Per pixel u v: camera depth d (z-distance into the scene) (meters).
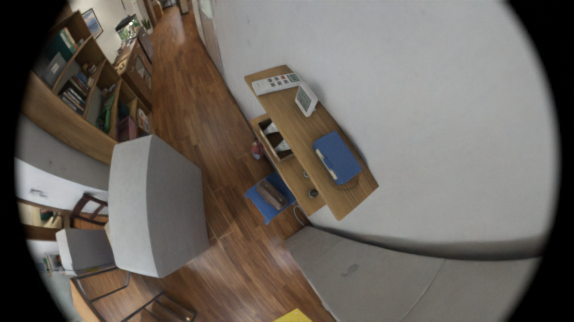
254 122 0.708
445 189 0.202
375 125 0.317
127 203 0.508
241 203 1.442
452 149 0.167
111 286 0.645
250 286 1.179
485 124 0.093
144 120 1.331
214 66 1.957
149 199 0.572
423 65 0.152
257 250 1.319
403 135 0.260
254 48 0.618
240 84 1.168
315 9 0.246
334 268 0.514
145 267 0.427
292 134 0.400
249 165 1.573
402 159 0.287
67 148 0.275
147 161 0.600
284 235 1.405
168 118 1.587
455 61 0.098
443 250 0.222
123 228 0.458
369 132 0.344
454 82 0.118
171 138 1.518
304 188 0.646
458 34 0.067
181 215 0.884
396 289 0.233
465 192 0.157
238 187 1.486
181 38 2.182
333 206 0.356
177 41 2.136
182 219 0.884
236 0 0.463
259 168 1.579
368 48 0.221
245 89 1.110
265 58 0.588
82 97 0.327
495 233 0.081
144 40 1.416
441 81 0.138
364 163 0.407
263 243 1.351
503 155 0.071
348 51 0.265
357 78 0.290
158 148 0.717
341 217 0.350
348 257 0.534
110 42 0.692
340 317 0.248
